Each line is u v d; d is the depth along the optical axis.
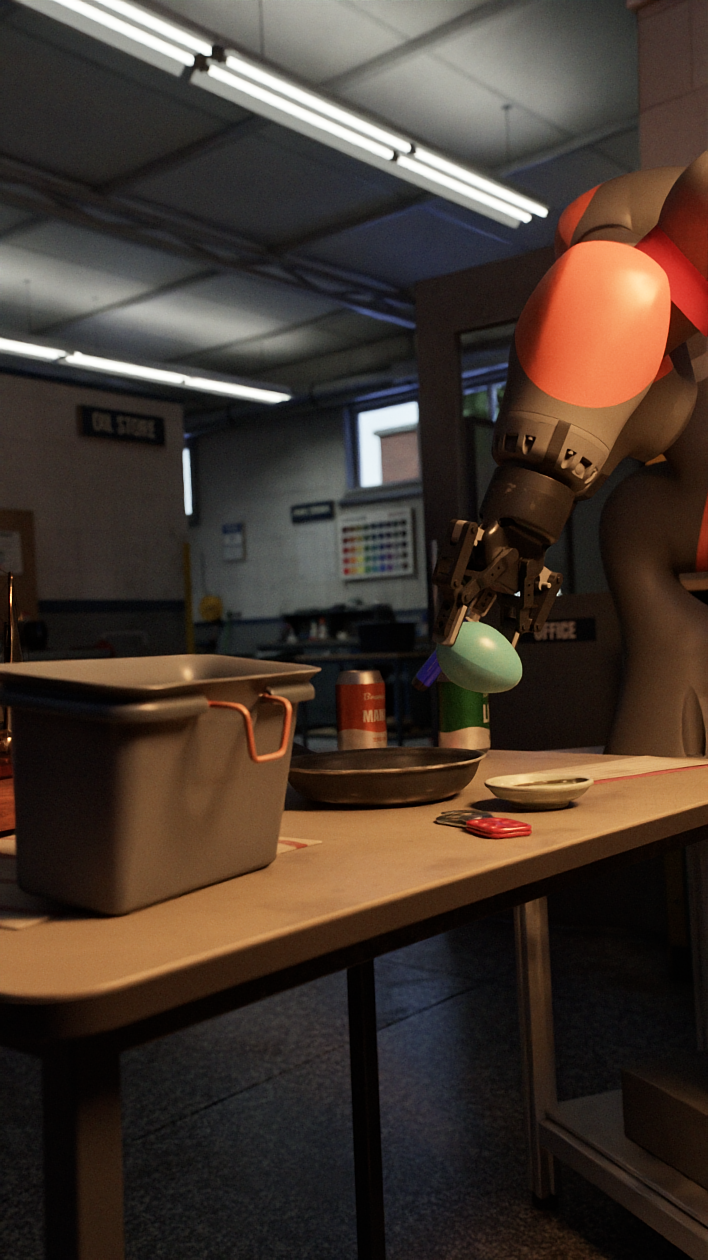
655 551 1.696
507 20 5.417
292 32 5.436
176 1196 1.928
